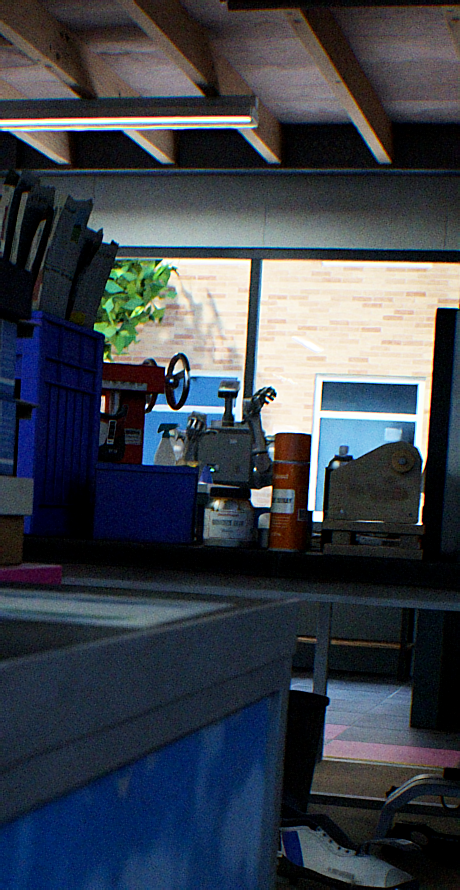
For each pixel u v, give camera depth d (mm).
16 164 9972
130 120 8178
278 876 3211
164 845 1010
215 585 2979
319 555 2867
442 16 7116
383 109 8815
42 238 3051
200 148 9693
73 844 831
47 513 3159
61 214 3022
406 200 9453
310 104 8867
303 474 2951
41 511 3126
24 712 708
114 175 9944
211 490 3003
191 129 9604
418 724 7286
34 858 775
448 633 7471
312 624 9834
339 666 9805
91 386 3354
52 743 748
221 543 2981
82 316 3281
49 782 759
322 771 4562
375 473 2881
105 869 891
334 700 8175
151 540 3125
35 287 3045
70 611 1036
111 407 3973
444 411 2980
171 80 8543
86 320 3307
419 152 9307
